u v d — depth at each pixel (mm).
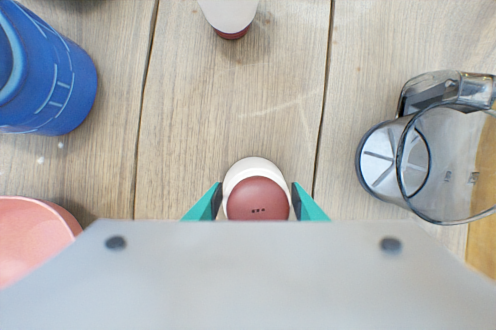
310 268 61
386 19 255
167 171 255
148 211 256
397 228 78
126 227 81
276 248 70
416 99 231
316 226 81
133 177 256
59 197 254
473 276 57
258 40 253
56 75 190
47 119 204
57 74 191
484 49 258
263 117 256
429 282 54
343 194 260
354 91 257
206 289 55
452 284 54
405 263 61
